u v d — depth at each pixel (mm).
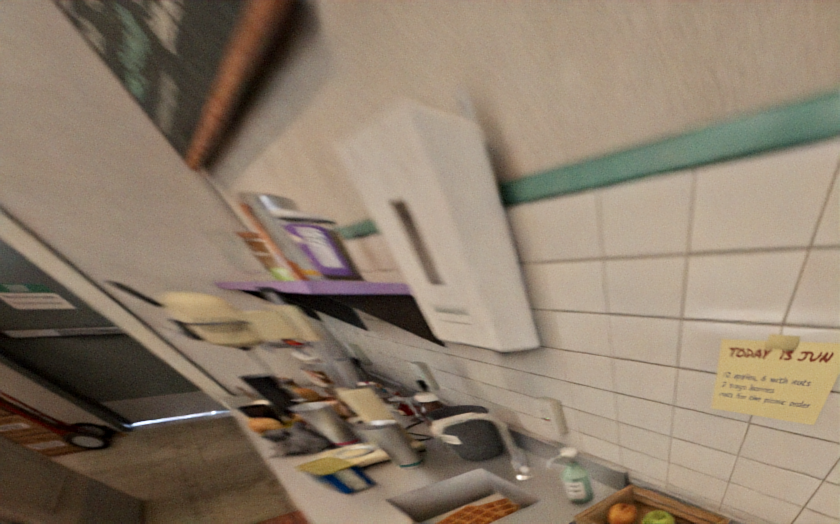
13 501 1347
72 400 2723
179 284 1211
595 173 361
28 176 939
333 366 771
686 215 340
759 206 300
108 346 2815
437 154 377
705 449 565
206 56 598
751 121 264
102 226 1052
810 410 402
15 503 1346
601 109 326
